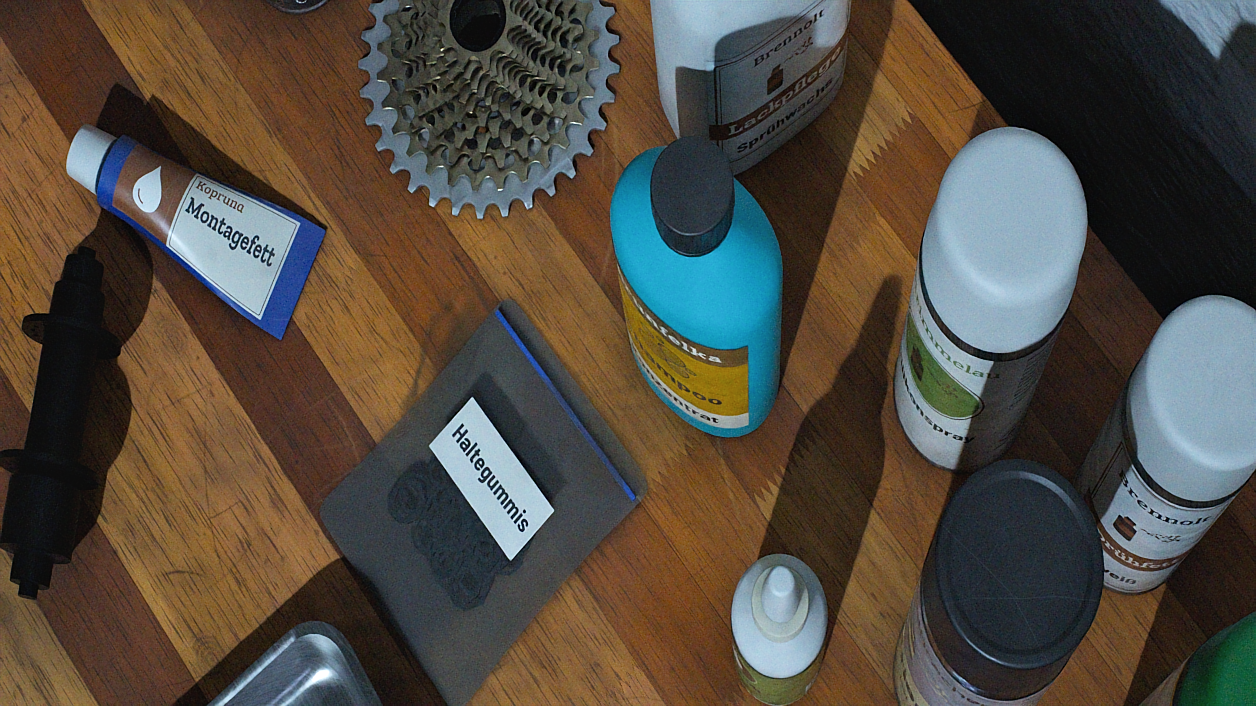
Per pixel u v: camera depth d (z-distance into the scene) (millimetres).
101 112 1004
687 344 831
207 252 967
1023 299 736
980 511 716
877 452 934
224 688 930
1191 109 1047
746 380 862
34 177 999
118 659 937
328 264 976
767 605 802
